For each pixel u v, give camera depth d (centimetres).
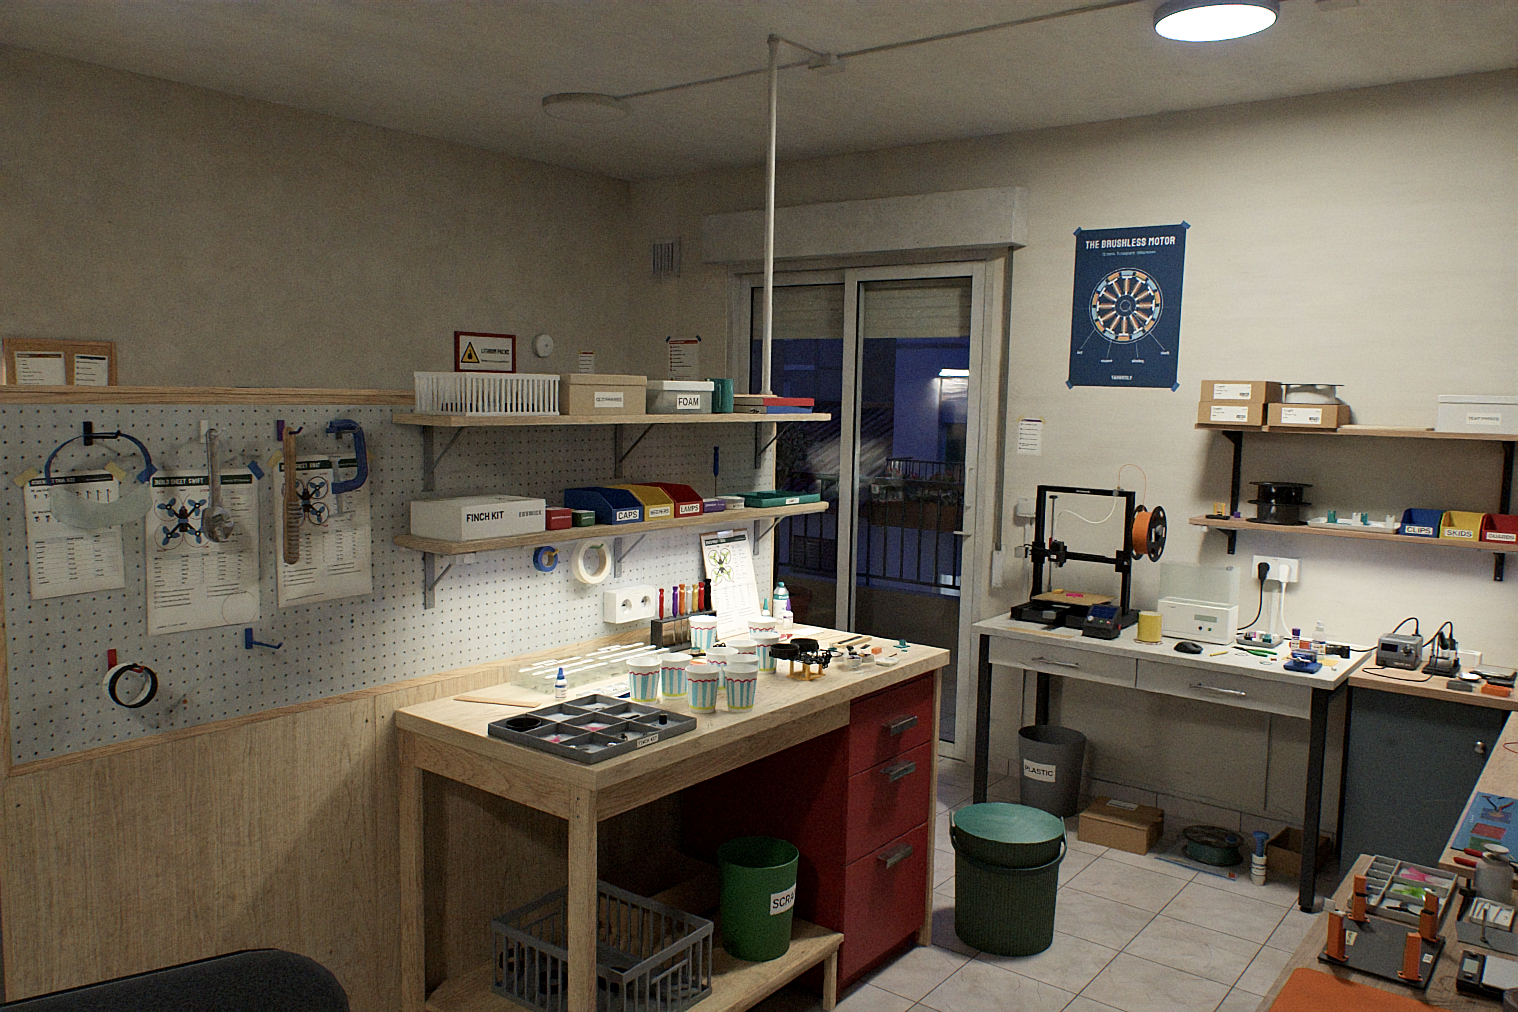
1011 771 476.0
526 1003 254.6
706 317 560.6
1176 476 427.8
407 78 396.0
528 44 353.2
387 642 248.3
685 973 266.3
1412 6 302.6
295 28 342.1
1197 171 415.7
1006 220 448.0
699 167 545.5
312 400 229.9
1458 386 371.0
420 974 254.5
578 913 219.6
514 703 256.2
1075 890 368.1
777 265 533.0
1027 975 313.7
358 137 464.0
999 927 323.5
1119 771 449.0
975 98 406.7
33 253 375.4
